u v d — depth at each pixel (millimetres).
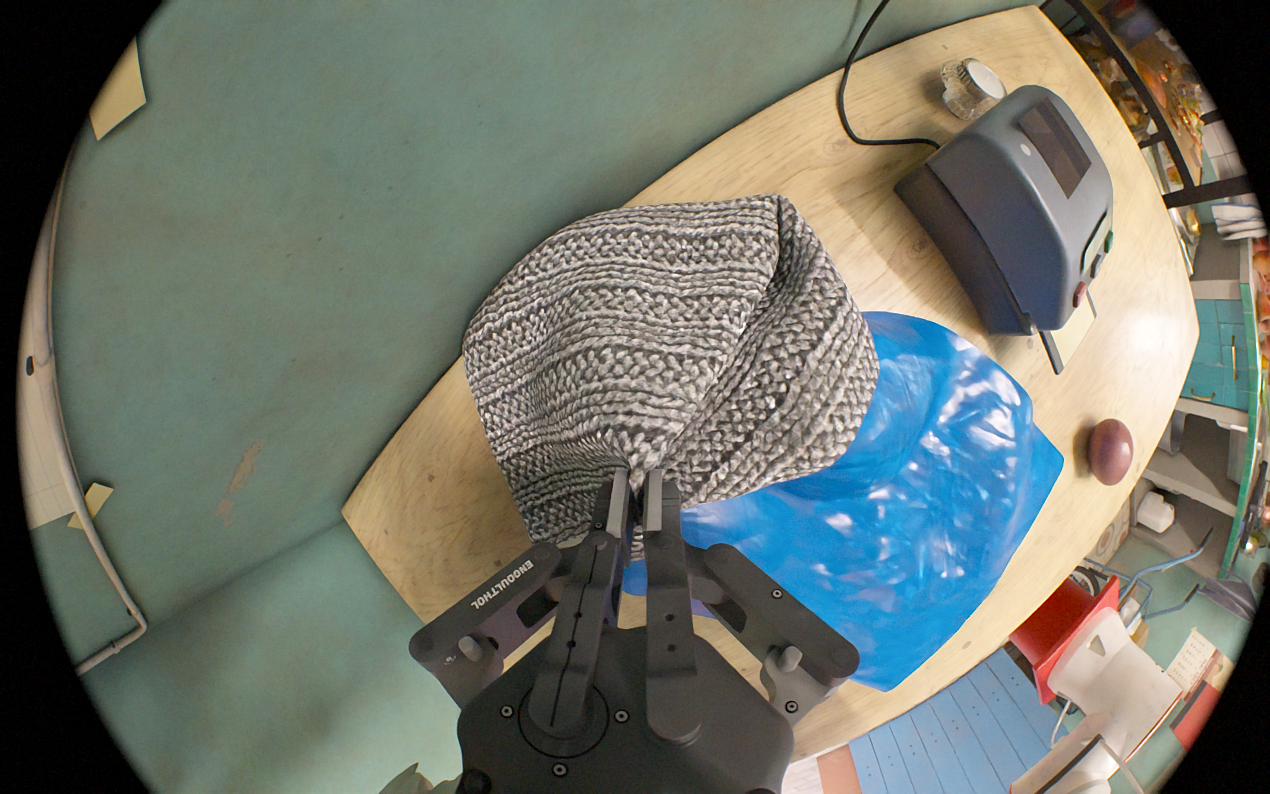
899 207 213
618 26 95
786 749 57
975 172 126
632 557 171
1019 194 108
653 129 182
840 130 209
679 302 197
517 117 115
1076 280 112
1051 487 219
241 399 107
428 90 77
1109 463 166
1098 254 107
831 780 1077
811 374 166
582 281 203
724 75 161
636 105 152
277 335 106
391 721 252
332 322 133
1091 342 193
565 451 220
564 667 73
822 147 214
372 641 310
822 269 180
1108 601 194
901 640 258
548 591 112
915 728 1033
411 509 303
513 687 72
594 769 55
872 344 180
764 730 61
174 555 93
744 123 218
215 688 101
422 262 155
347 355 162
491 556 297
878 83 194
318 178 73
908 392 195
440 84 78
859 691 276
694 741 61
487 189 144
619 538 124
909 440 204
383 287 146
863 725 284
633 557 171
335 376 166
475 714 64
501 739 59
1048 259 115
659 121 177
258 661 167
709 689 73
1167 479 528
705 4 99
